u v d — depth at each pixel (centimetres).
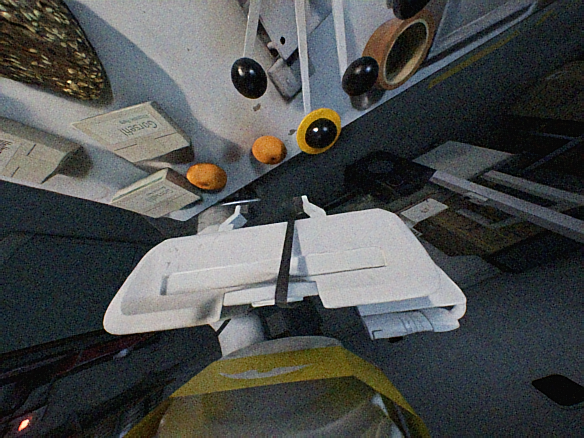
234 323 38.2
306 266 8.8
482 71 121.8
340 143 126.9
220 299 7.8
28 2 11.1
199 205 37.8
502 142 293.6
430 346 163.5
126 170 25.0
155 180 24.2
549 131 286.1
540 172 303.7
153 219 47.3
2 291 68.6
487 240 193.7
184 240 11.6
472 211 216.8
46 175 19.0
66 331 73.2
